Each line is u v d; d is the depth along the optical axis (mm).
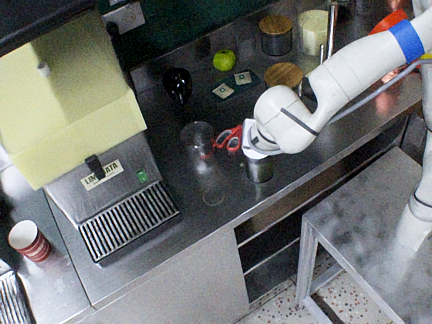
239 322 1751
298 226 1526
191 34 1352
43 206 1144
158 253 1007
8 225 1121
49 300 967
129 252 1020
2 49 563
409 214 950
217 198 1079
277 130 609
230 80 1339
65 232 1081
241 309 1555
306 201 1324
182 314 1278
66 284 988
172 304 1186
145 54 1308
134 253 1016
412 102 1181
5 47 563
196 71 1396
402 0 1400
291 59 1367
